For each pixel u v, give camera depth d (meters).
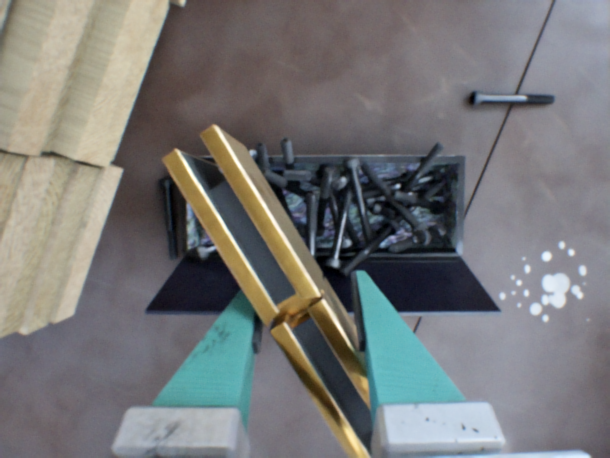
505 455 0.075
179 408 0.092
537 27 0.340
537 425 0.368
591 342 0.360
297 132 0.352
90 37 0.216
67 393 0.376
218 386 0.100
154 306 0.258
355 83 0.347
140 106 0.353
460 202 0.315
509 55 0.342
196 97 0.351
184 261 0.319
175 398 0.097
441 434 0.086
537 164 0.349
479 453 0.086
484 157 0.350
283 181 0.302
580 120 0.345
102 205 0.279
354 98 0.348
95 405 0.376
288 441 0.375
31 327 0.257
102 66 0.217
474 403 0.092
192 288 0.279
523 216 0.353
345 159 0.305
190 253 0.316
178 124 0.354
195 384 0.101
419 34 0.343
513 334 0.361
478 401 0.093
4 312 0.227
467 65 0.344
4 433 0.381
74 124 0.220
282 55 0.347
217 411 0.092
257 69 0.348
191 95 0.351
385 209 0.333
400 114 0.348
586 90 0.343
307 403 0.371
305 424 0.373
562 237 0.353
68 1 0.177
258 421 0.374
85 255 0.283
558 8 0.338
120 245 0.363
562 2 0.337
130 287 0.366
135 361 0.372
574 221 0.352
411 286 0.279
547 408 0.366
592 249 0.354
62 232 0.252
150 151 0.356
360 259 0.299
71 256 0.272
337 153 0.352
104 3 0.215
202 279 0.291
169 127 0.354
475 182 0.351
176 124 0.354
